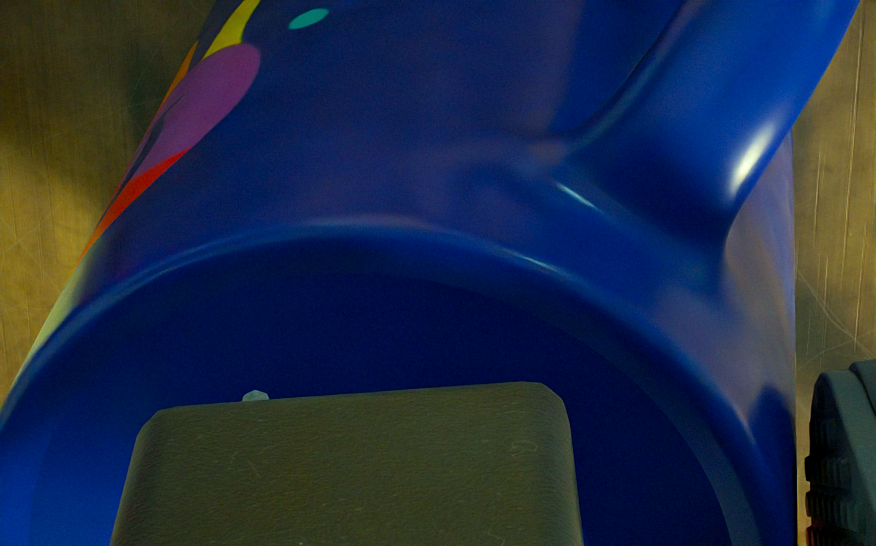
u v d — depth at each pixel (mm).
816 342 328
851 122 312
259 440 169
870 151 313
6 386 348
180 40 318
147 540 157
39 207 333
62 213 333
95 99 324
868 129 312
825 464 239
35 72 323
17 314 342
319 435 169
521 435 166
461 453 165
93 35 320
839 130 312
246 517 159
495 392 173
